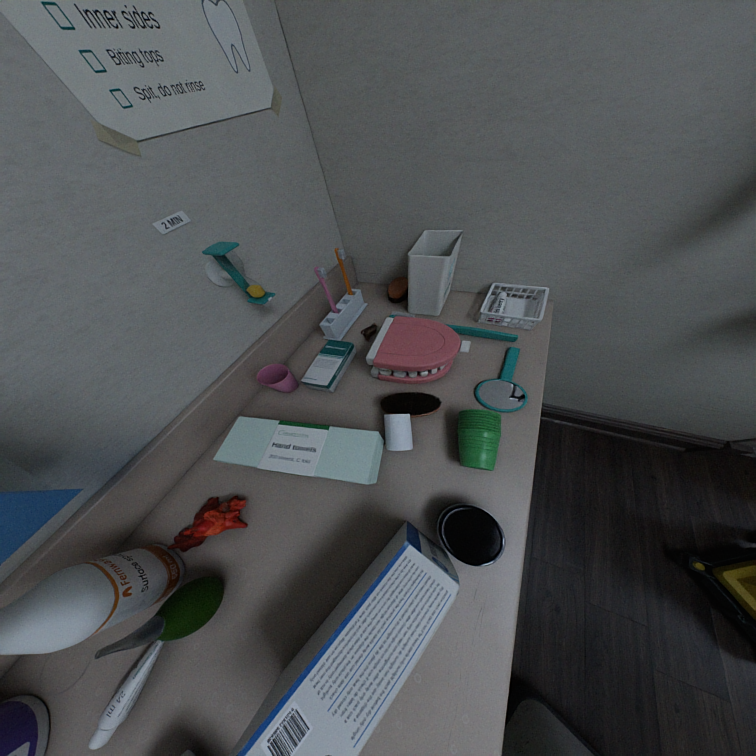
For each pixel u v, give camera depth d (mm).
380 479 373
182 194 290
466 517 297
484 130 352
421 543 259
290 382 465
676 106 284
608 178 358
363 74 338
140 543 357
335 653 190
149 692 264
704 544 871
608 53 267
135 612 270
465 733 225
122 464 337
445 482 359
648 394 807
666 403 822
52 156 203
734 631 743
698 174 327
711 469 1009
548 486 1041
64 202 216
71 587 239
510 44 280
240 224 366
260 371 459
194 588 278
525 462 363
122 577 270
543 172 374
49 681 279
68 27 188
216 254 297
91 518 309
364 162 437
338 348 504
